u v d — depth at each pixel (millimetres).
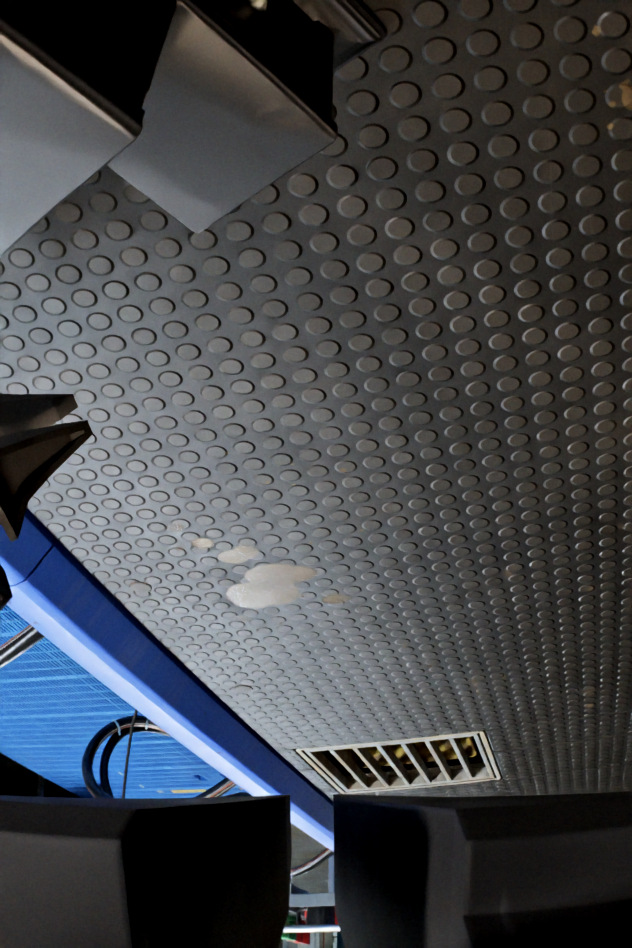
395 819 84
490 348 672
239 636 1093
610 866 59
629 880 59
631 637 1111
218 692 1251
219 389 712
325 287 622
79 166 281
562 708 1324
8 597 601
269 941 108
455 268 605
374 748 1709
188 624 1066
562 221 567
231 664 1166
